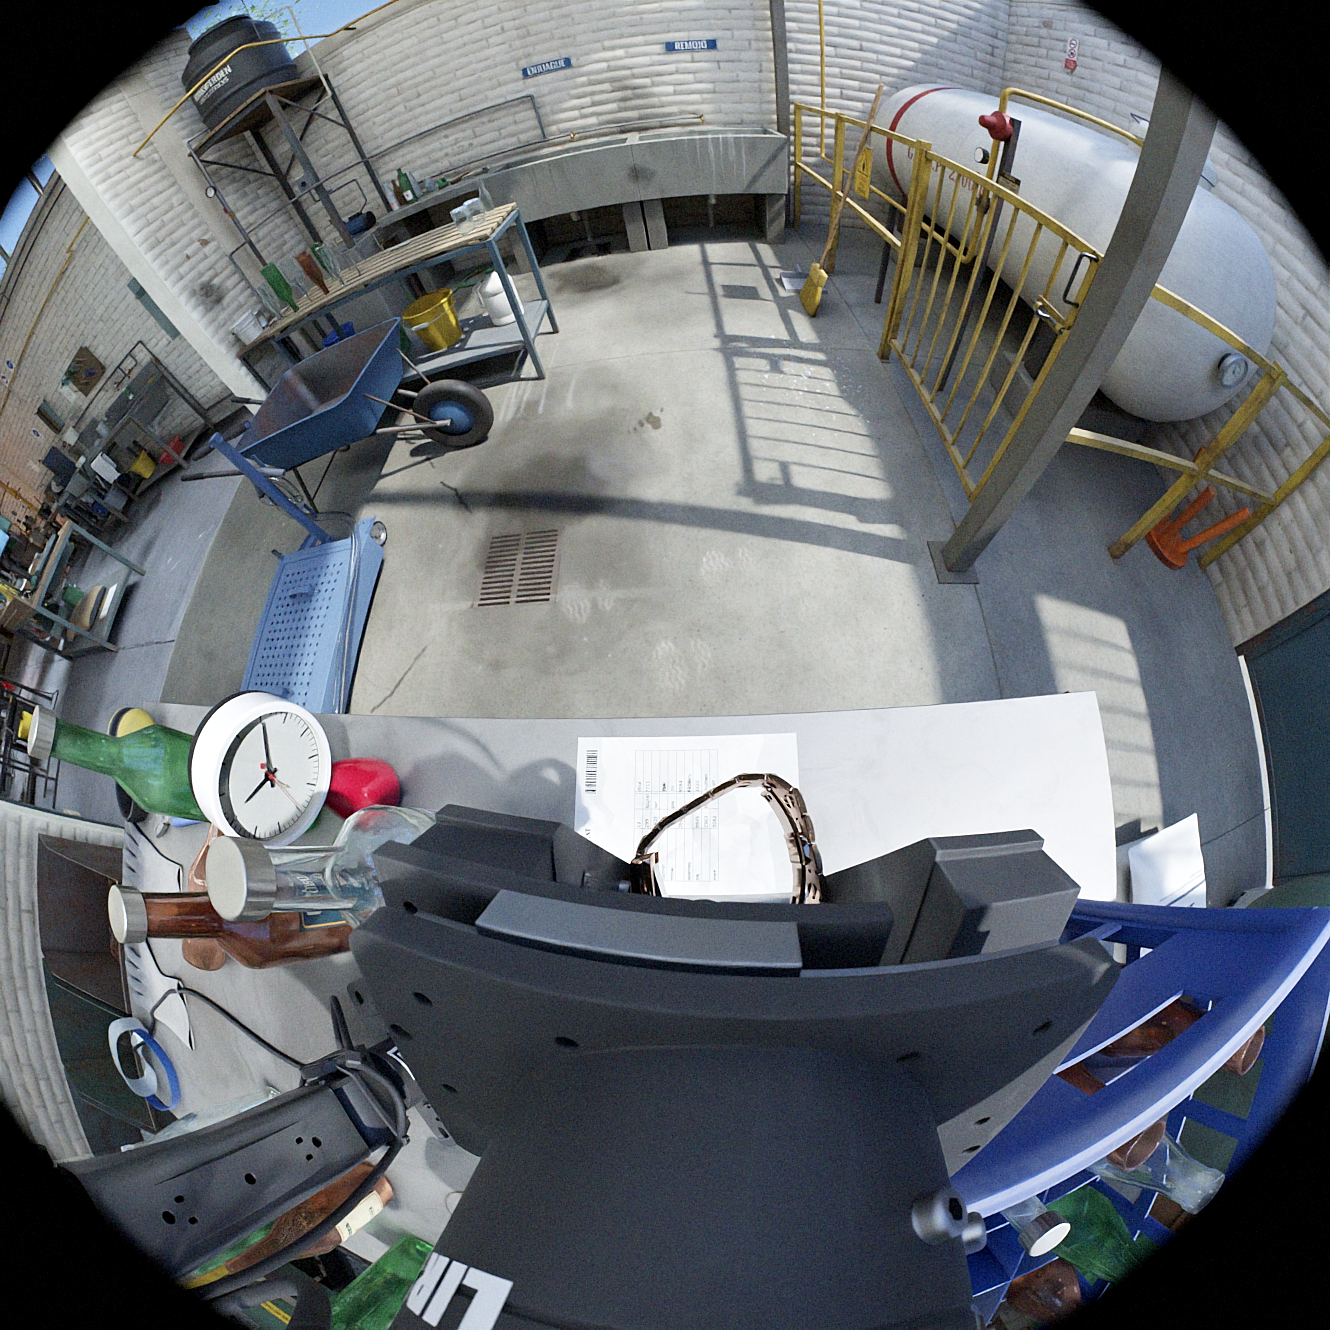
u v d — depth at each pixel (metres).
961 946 0.052
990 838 0.065
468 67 1.140
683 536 1.432
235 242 1.469
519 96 1.439
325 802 0.316
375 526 1.588
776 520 1.407
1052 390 0.610
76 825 0.973
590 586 1.414
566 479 1.597
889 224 1.394
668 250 2.332
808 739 0.351
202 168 0.784
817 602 1.288
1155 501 1.212
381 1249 0.166
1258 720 0.773
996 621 1.177
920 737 0.336
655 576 1.394
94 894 0.956
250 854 0.123
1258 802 0.668
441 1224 0.197
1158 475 1.254
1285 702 0.602
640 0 0.781
